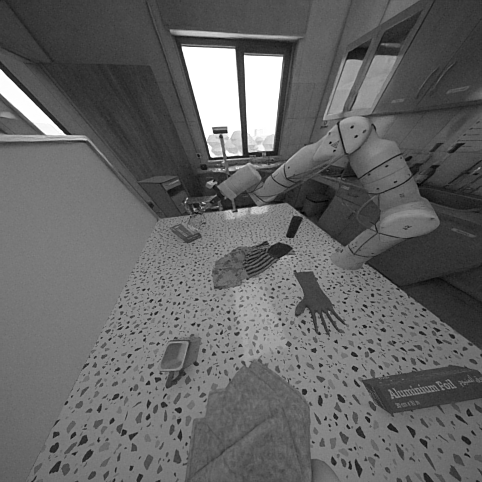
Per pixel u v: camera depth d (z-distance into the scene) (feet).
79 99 4.588
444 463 0.903
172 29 4.235
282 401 1.114
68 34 3.997
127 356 1.415
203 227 3.374
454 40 2.594
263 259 2.398
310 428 1.029
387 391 1.064
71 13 3.770
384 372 1.250
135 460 0.953
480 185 3.272
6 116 2.350
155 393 1.201
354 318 1.618
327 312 1.656
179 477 0.900
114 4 3.790
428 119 3.718
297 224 2.485
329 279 2.055
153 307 1.816
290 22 4.574
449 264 2.891
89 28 3.989
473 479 0.859
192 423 1.068
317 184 7.199
